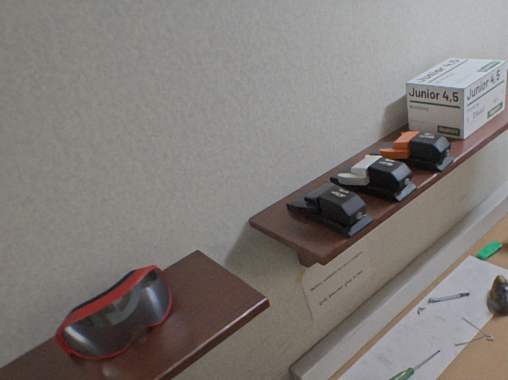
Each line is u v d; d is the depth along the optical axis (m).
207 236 0.840
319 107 0.918
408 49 1.045
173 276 0.770
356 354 1.279
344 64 0.923
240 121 0.799
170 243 0.790
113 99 0.639
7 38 0.533
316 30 0.842
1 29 0.526
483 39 1.252
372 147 1.054
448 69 1.049
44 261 0.654
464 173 1.462
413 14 1.014
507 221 1.660
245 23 0.738
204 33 0.696
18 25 0.536
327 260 0.752
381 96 1.039
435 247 1.460
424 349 1.250
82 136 0.628
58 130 0.605
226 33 0.721
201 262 0.790
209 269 0.769
